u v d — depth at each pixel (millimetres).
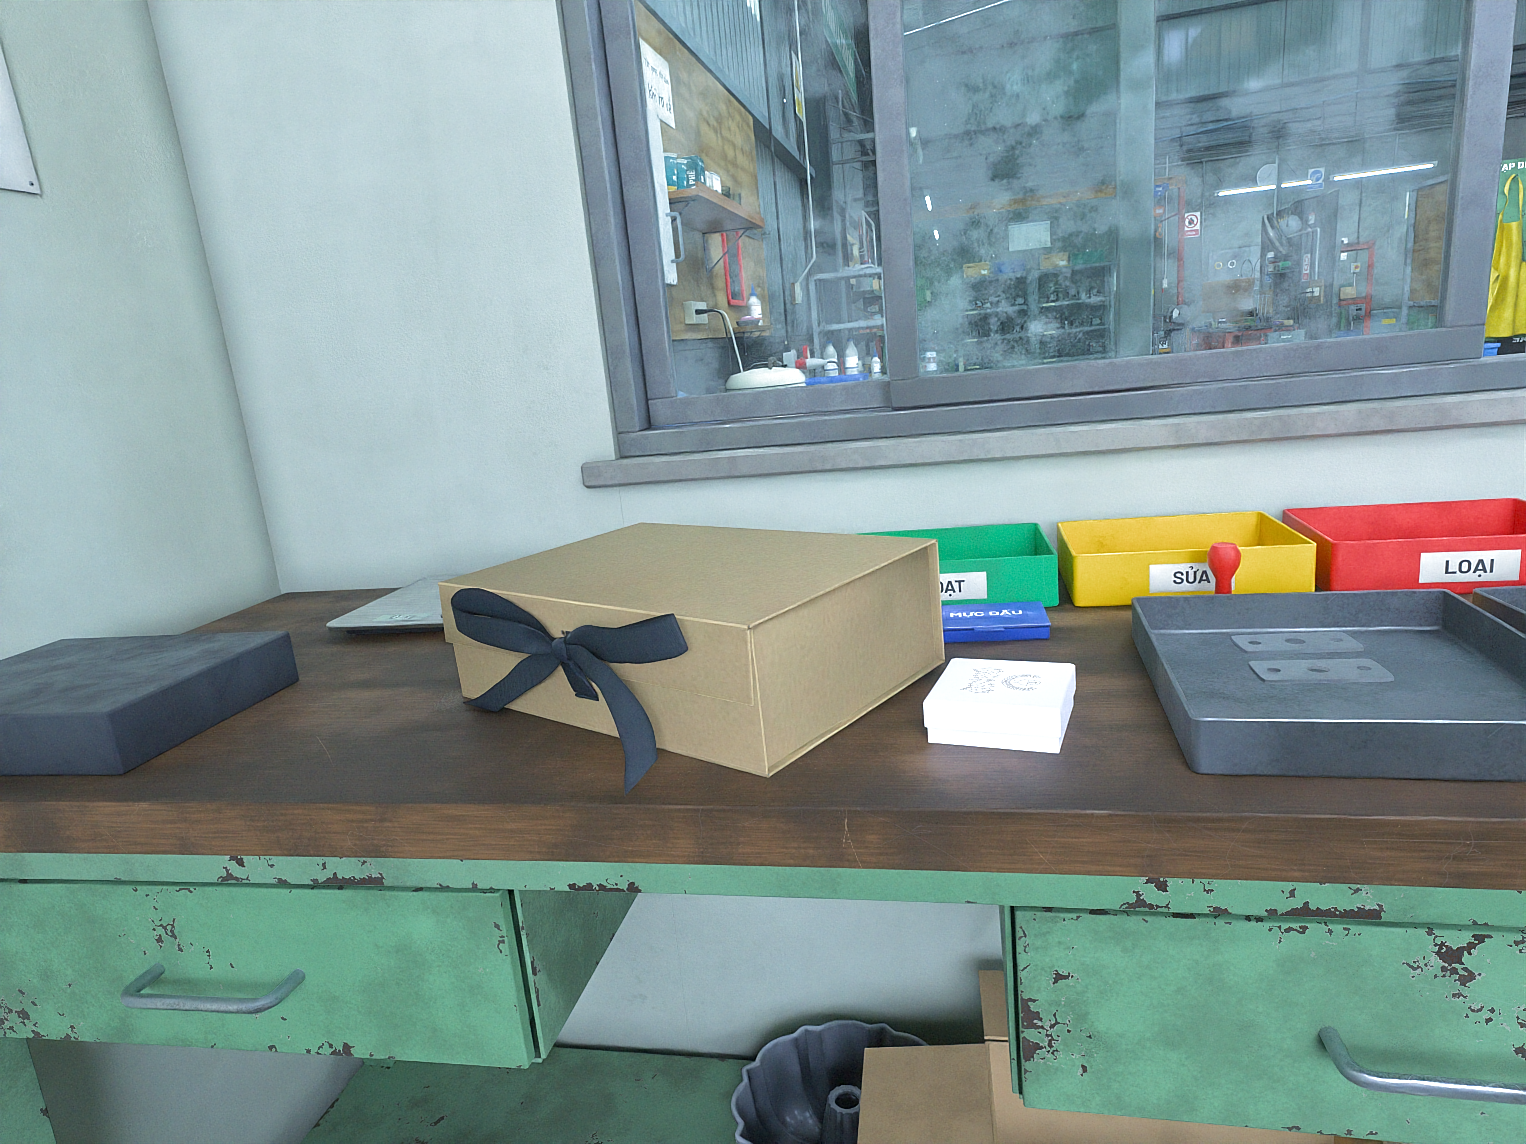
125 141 1105
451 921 672
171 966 736
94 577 1038
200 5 1134
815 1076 1218
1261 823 509
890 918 1245
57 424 1005
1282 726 536
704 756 635
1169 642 765
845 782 587
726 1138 1182
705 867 620
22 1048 854
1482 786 516
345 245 1170
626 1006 1365
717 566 734
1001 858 544
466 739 717
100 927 741
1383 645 716
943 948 1239
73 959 755
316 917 696
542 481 1194
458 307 1160
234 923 713
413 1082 1329
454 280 1153
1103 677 716
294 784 667
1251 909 552
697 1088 1265
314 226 1172
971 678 654
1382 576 835
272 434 1255
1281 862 512
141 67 1132
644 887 633
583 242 1110
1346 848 503
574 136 1087
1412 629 742
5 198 965
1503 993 535
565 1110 1252
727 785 599
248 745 750
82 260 1043
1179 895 559
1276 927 552
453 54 1088
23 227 981
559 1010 731
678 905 1306
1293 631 762
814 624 638
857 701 685
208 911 715
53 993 768
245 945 716
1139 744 601
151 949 736
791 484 1130
